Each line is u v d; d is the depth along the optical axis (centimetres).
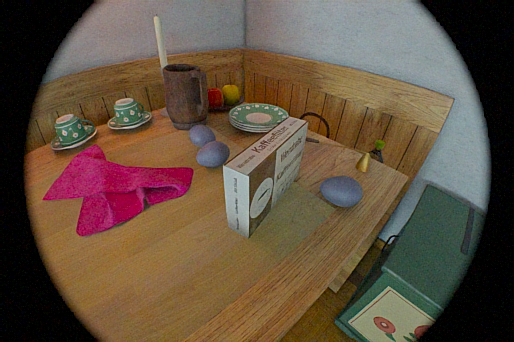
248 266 29.0
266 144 30.9
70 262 27.0
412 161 80.8
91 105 88.9
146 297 24.6
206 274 27.8
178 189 40.4
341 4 81.1
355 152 55.4
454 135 69.1
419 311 47.1
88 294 23.8
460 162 70.3
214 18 113.2
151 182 40.0
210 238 32.6
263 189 30.2
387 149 87.4
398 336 55.9
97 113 92.4
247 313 24.0
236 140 58.6
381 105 81.5
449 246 54.0
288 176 39.7
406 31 67.6
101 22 78.3
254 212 30.4
